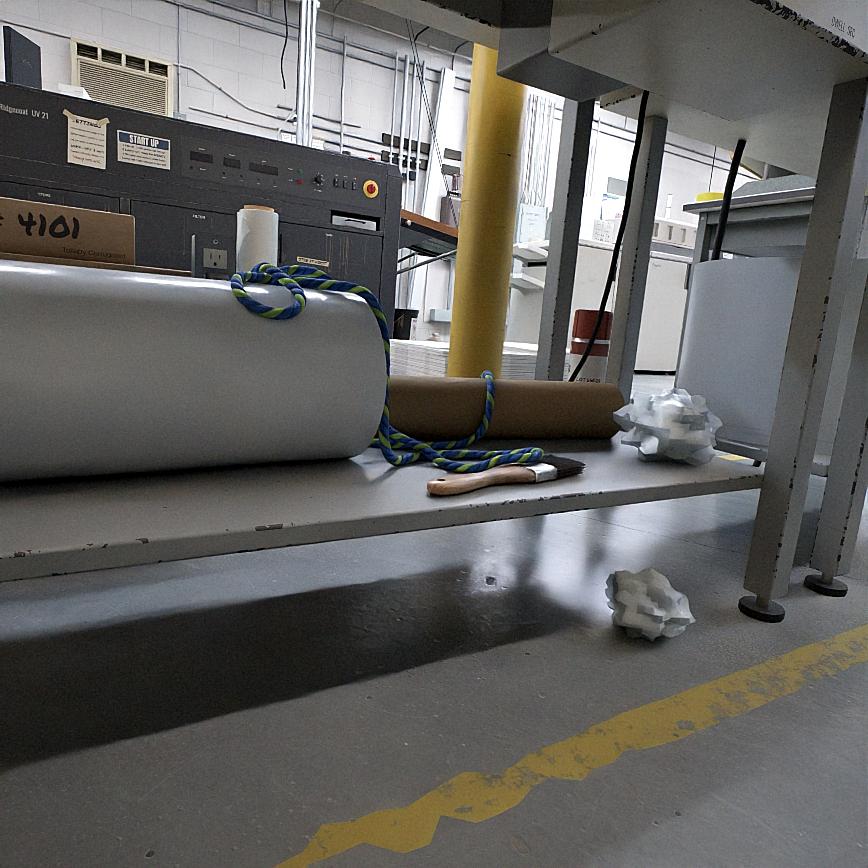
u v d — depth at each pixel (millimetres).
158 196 2799
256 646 662
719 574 966
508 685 628
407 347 1722
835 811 493
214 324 551
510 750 533
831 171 730
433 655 672
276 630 697
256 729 534
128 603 731
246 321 569
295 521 498
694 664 696
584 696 619
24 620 676
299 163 3078
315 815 449
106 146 2664
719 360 1090
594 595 854
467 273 1236
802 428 768
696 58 684
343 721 553
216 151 2880
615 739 558
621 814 472
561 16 684
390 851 424
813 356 753
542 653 694
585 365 1049
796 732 589
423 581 855
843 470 895
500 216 1210
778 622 817
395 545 979
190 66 5059
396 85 5968
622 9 610
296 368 586
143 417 520
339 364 612
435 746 531
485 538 1042
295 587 807
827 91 745
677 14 593
